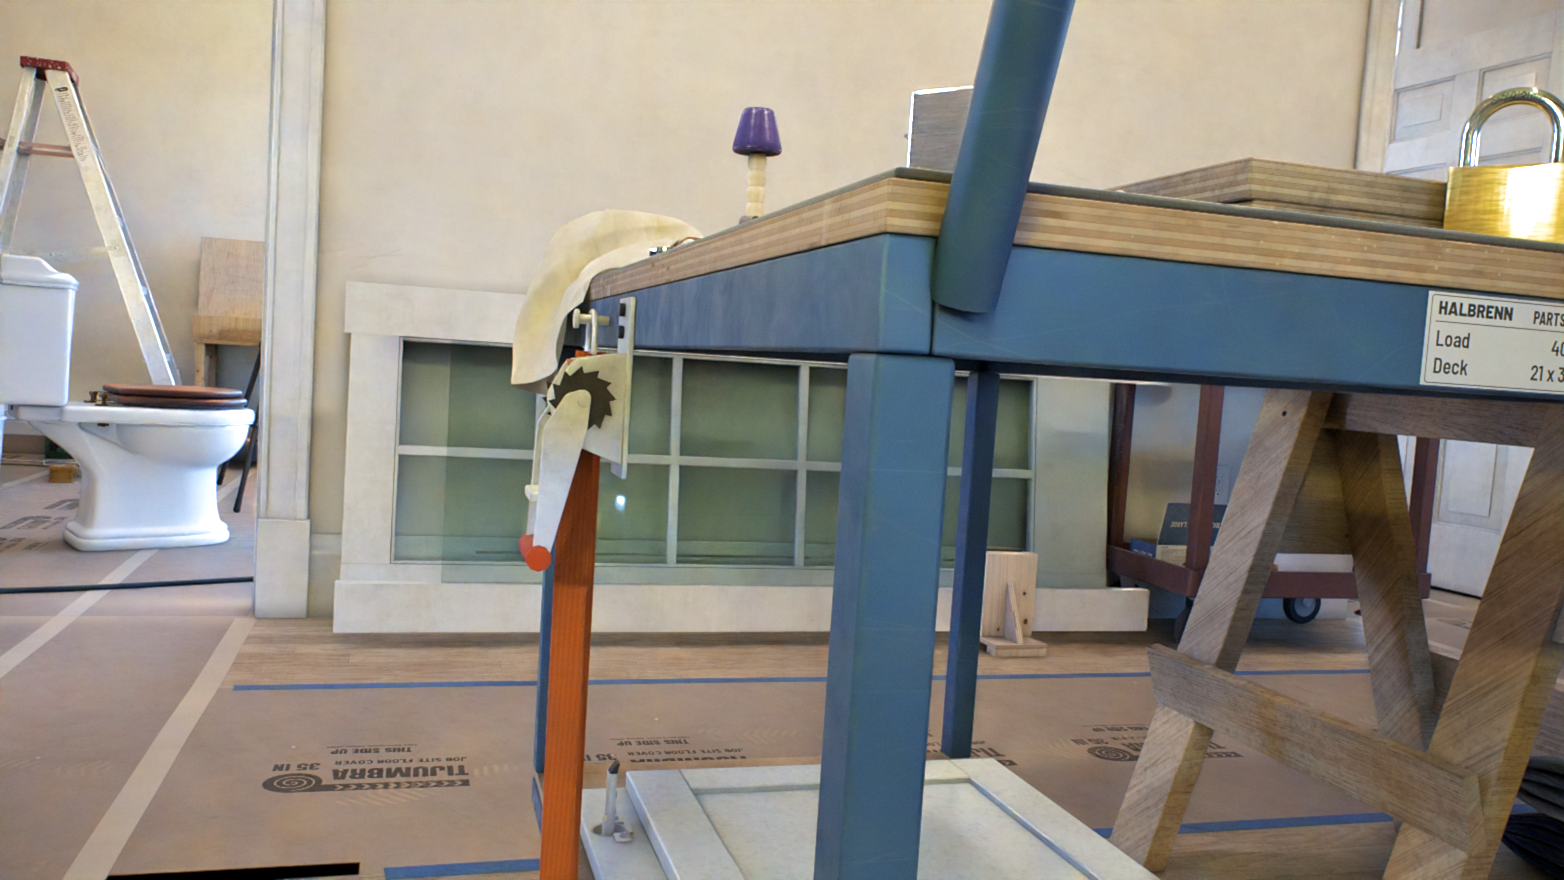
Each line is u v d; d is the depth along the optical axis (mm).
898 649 417
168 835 1608
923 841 1160
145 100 6013
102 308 6039
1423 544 3257
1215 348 443
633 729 2191
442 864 1572
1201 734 1695
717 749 2109
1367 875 1733
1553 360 487
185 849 1568
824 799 437
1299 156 3590
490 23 2913
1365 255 458
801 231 491
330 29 2814
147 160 6038
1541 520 1303
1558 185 541
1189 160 3486
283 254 2816
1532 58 4193
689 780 1267
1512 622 1293
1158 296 434
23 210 5905
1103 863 1117
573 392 848
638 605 2804
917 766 423
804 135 3157
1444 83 4544
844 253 440
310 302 2833
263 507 2851
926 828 1194
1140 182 630
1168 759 1712
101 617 2768
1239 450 3619
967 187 389
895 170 408
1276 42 3534
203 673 2371
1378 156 3656
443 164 2910
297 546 2863
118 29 5953
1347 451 1801
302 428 2852
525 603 2730
